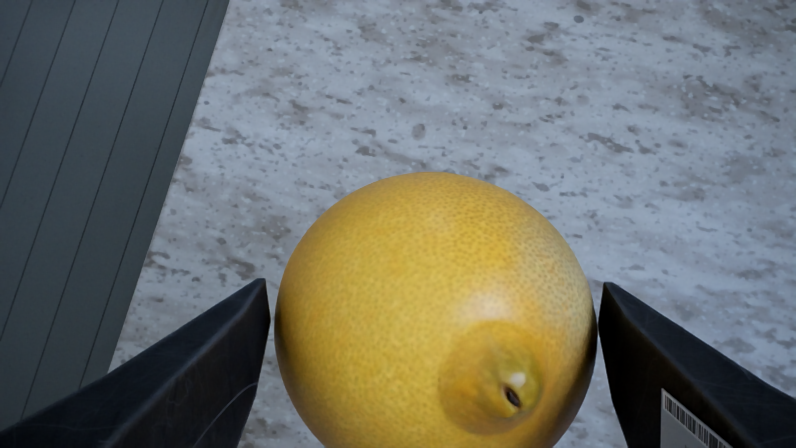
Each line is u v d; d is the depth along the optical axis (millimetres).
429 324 102
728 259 280
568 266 116
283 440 280
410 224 110
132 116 1251
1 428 1179
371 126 298
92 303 1202
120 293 1202
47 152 1250
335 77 302
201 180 299
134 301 293
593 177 288
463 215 112
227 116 303
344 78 302
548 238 117
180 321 290
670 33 296
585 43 297
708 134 288
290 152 298
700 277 279
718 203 283
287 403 282
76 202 1232
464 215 112
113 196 1230
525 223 115
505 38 300
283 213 294
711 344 275
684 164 287
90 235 1221
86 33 1281
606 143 290
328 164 296
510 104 295
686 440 91
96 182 1236
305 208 294
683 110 290
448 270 104
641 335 104
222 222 295
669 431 96
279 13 308
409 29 303
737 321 276
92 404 84
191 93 1250
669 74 293
